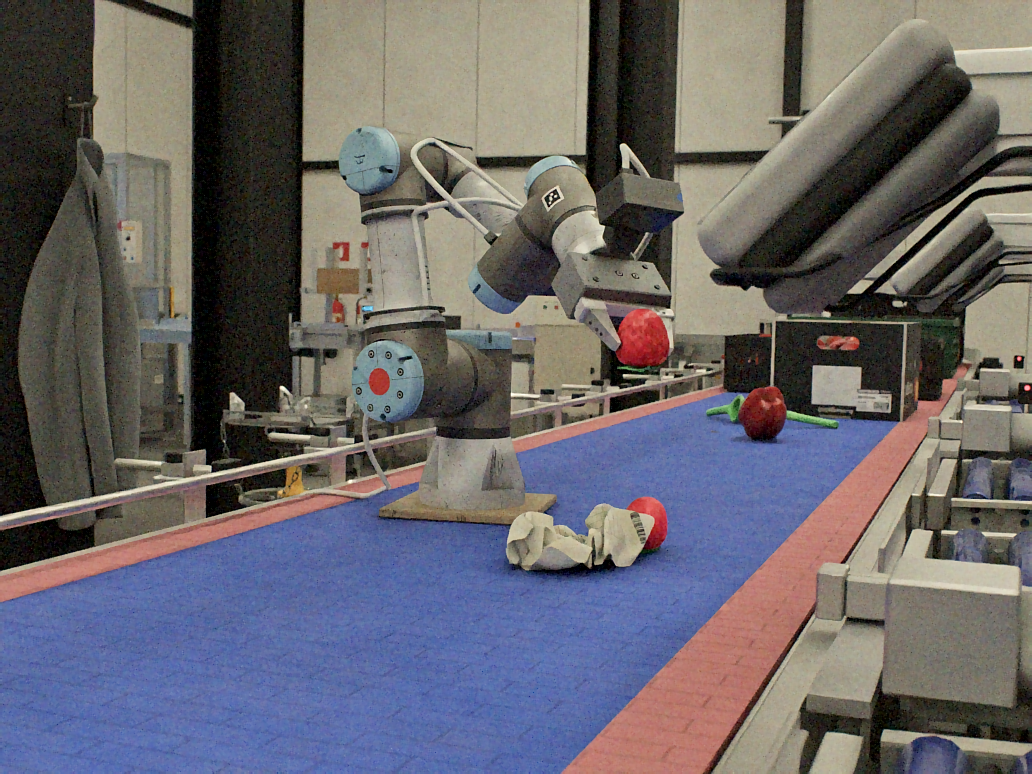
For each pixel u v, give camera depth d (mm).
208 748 701
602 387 2897
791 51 11390
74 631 937
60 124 2649
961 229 2171
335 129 13271
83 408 2627
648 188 1132
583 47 12239
